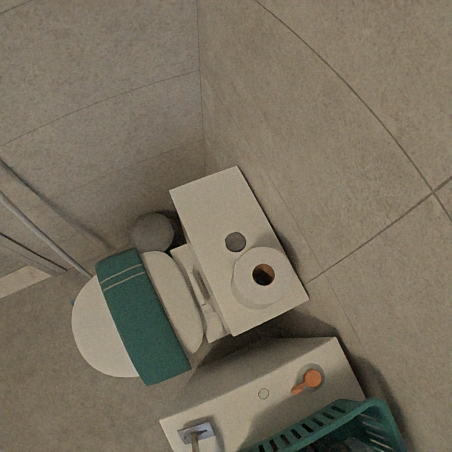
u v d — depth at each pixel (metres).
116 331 0.850
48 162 0.718
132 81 0.627
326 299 0.523
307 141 0.381
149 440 1.082
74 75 0.534
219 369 0.833
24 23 0.376
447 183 0.196
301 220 0.502
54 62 0.481
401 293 0.304
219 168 0.918
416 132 0.207
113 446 1.056
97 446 1.049
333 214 0.393
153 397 1.162
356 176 0.312
